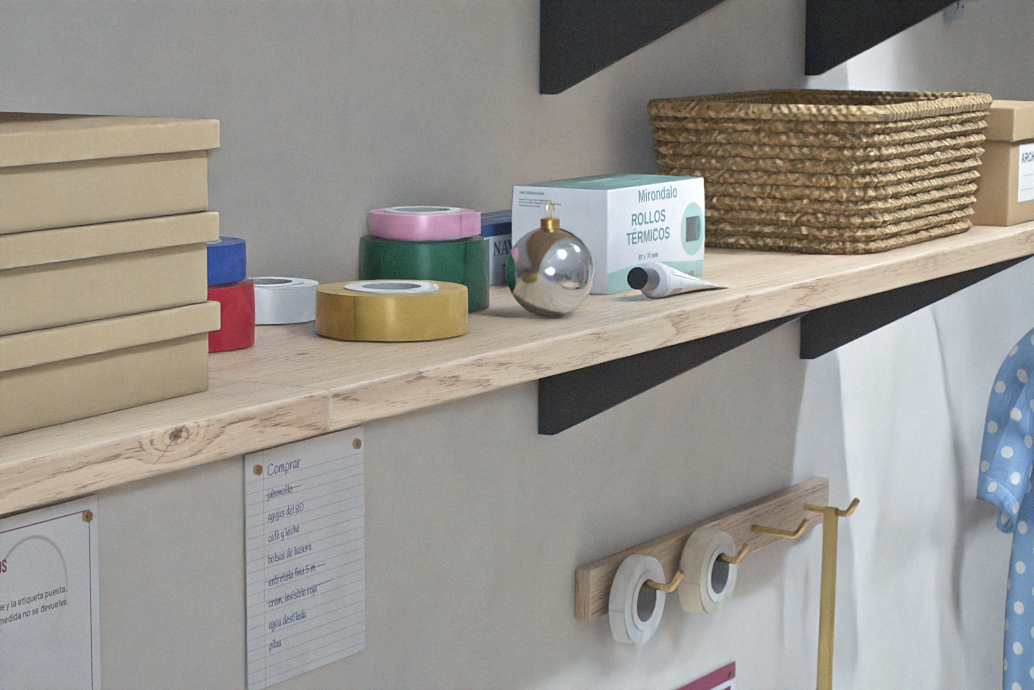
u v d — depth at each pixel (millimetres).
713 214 2229
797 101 2485
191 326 1431
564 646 2281
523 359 1645
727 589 2448
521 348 1642
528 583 2220
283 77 1869
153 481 1774
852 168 2164
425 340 1664
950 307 3007
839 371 2749
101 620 1737
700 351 2128
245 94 1832
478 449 2135
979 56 3030
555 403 2202
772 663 2655
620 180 1985
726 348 2116
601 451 2314
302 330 1710
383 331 1650
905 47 2840
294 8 1875
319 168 1915
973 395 3089
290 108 1879
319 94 1909
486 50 2102
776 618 2656
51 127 1350
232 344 1611
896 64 2822
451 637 2119
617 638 2310
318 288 1691
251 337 1631
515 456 2186
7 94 1624
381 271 1785
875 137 2165
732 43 2480
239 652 1872
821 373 2709
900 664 2951
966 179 2359
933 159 2272
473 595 2144
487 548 2158
